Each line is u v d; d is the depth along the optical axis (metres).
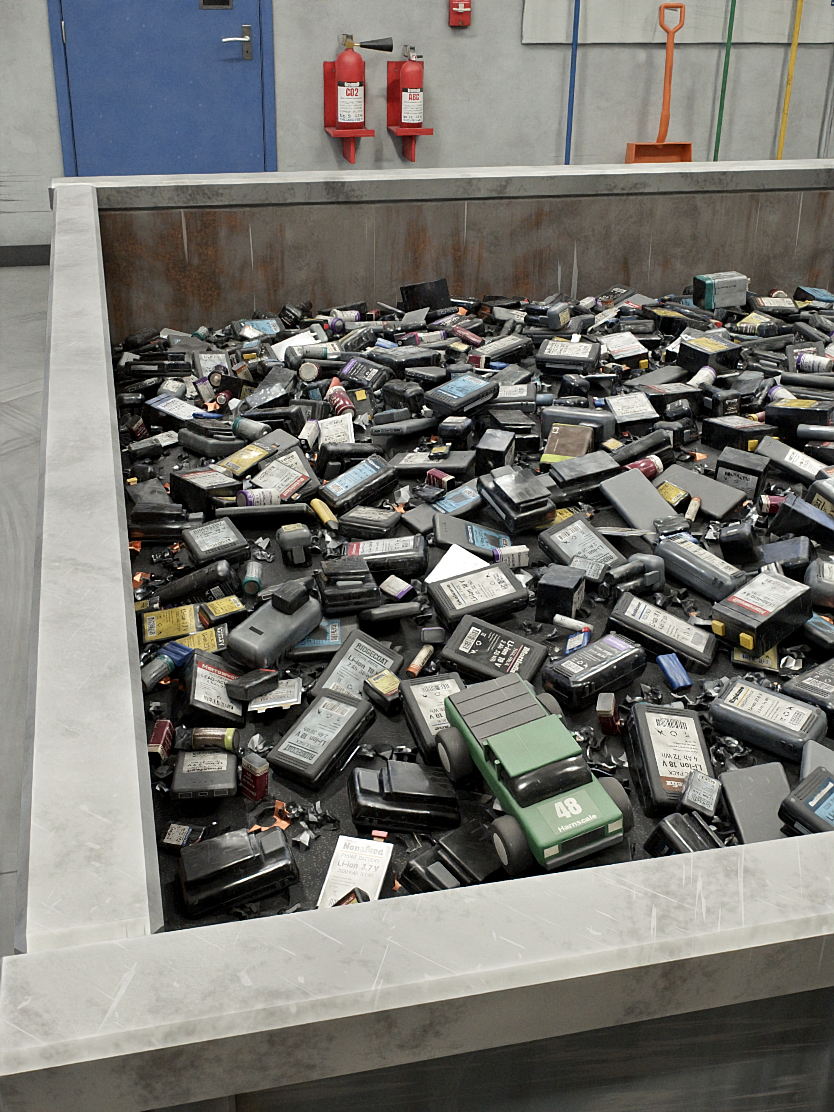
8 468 4.006
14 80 5.864
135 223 2.777
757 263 3.171
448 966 0.722
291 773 1.378
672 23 6.442
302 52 6.105
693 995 0.758
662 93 6.604
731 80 6.661
